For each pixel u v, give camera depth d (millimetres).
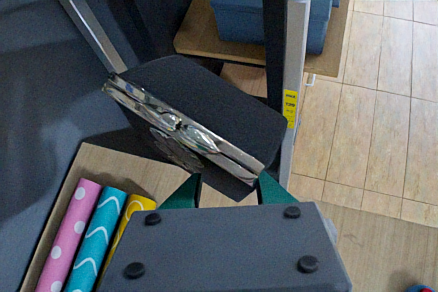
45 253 522
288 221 115
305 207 122
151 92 189
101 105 665
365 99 1532
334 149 1458
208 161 194
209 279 92
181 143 197
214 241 108
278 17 431
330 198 1375
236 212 123
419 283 421
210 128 185
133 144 829
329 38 608
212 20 670
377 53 1626
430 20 1664
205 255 102
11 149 465
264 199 174
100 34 480
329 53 594
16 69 442
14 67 438
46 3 464
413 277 425
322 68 583
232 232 112
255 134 201
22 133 480
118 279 94
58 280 467
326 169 1427
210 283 90
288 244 103
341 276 88
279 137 213
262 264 96
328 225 143
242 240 107
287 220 116
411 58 1585
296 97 459
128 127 788
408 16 1695
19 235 511
